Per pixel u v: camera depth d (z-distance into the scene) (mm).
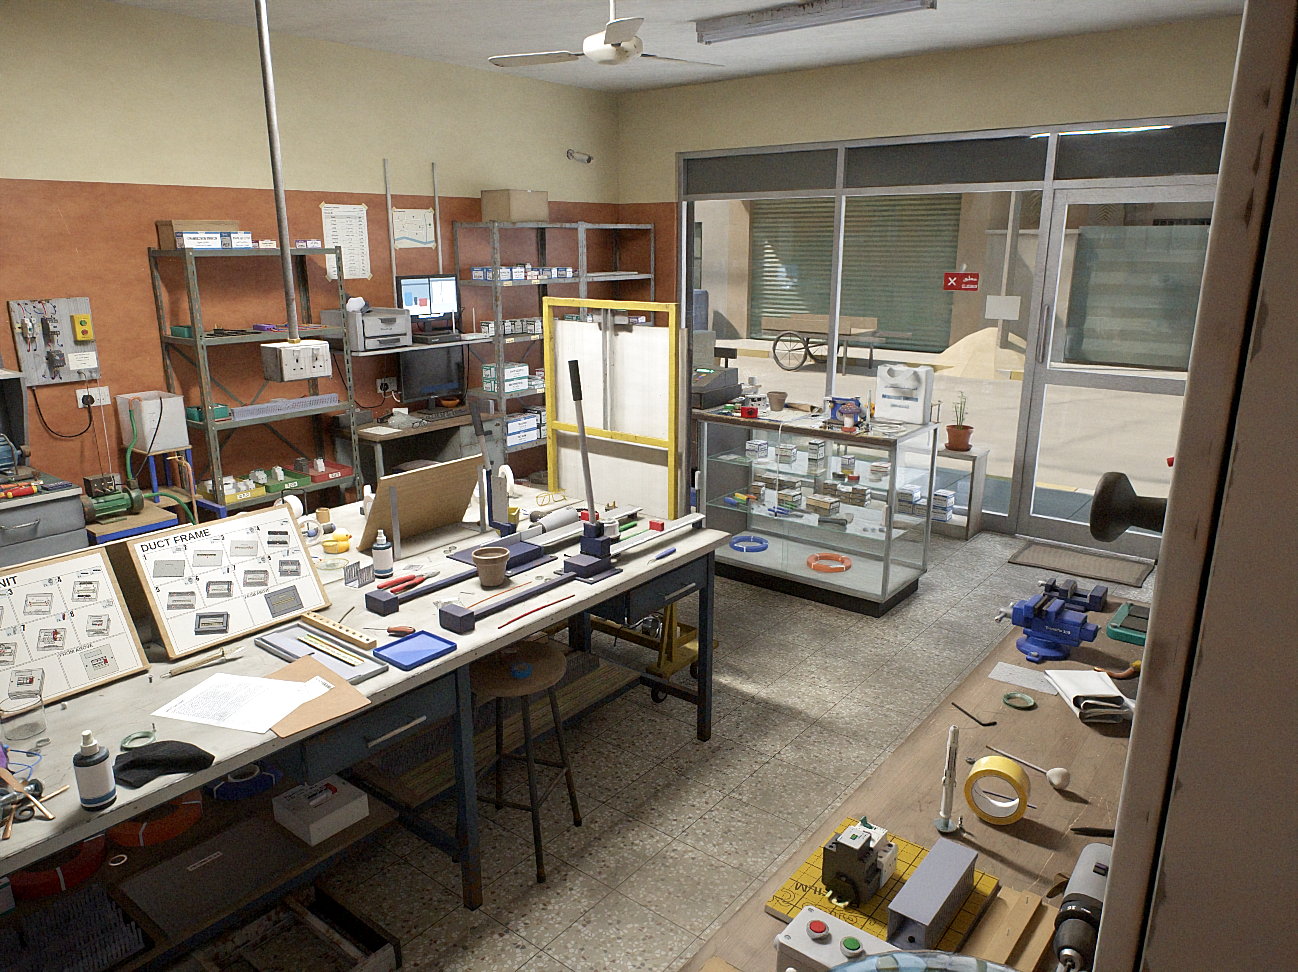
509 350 6506
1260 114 237
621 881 2683
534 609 2554
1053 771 1667
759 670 3995
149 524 4148
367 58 5261
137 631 2432
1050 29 4822
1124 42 4831
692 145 6625
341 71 5148
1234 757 273
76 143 4184
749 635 4349
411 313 5479
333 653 2271
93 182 4266
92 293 4340
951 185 5579
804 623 4482
